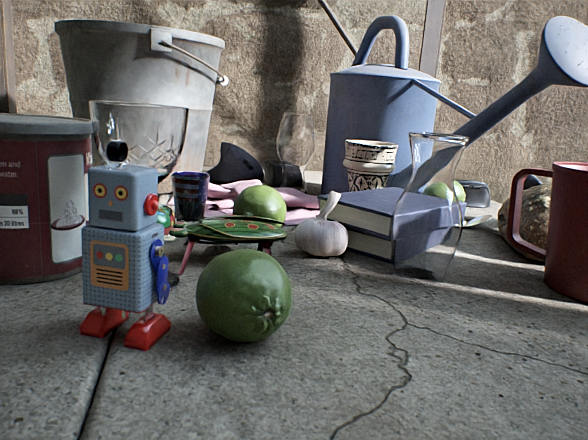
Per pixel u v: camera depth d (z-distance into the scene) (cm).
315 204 71.4
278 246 55.1
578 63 46.7
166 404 25.7
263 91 124.0
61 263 40.8
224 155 91.0
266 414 25.6
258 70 123.4
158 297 31.4
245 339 31.2
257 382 28.4
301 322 36.5
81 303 36.9
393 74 74.6
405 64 77.7
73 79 73.1
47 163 38.4
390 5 126.2
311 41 123.2
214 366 29.7
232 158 90.4
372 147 68.5
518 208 52.9
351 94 77.6
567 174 44.4
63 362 28.9
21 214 38.2
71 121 43.4
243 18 118.8
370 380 29.5
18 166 37.3
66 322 33.8
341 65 127.5
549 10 134.6
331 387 28.4
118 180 29.1
